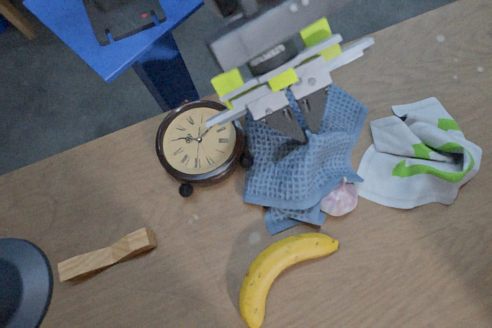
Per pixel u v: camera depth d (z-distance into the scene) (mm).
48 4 559
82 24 538
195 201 433
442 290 378
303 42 328
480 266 385
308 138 359
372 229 407
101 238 421
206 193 436
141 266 406
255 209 424
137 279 401
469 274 383
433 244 397
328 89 321
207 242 412
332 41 298
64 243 422
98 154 466
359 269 391
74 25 539
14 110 1541
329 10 238
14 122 1516
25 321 379
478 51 495
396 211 414
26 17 1755
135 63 678
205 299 388
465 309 370
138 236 390
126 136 474
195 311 384
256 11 230
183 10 538
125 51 513
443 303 373
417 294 378
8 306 367
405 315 371
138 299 392
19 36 1708
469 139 444
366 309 375
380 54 502
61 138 1472
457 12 524
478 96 467
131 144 468
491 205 410
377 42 511
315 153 360
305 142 368
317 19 238
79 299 396
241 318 379
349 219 413
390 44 508
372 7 1651
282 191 379
